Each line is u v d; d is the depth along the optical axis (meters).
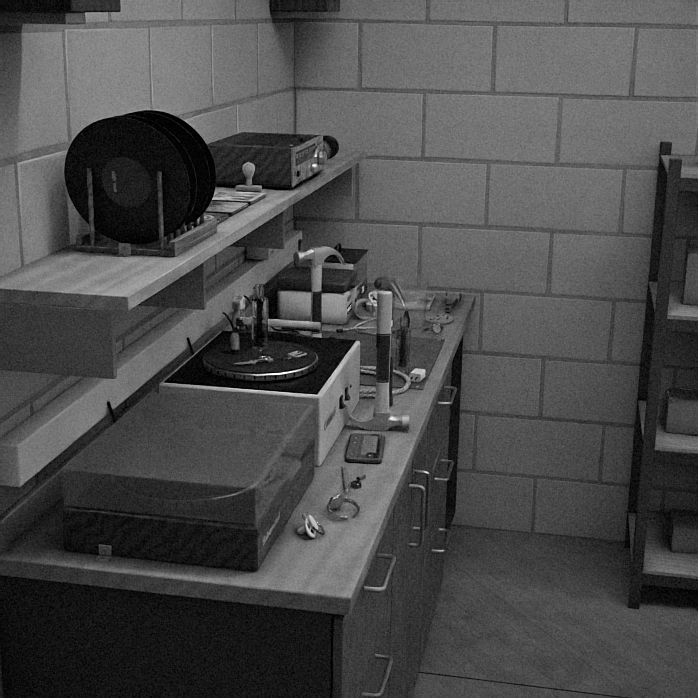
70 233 2.286
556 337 4.009
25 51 2.053
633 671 3.357
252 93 3.465
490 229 3.953
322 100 3.945
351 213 4.034
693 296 3.540
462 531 4.239
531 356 4.046
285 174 2.980
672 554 3.775
